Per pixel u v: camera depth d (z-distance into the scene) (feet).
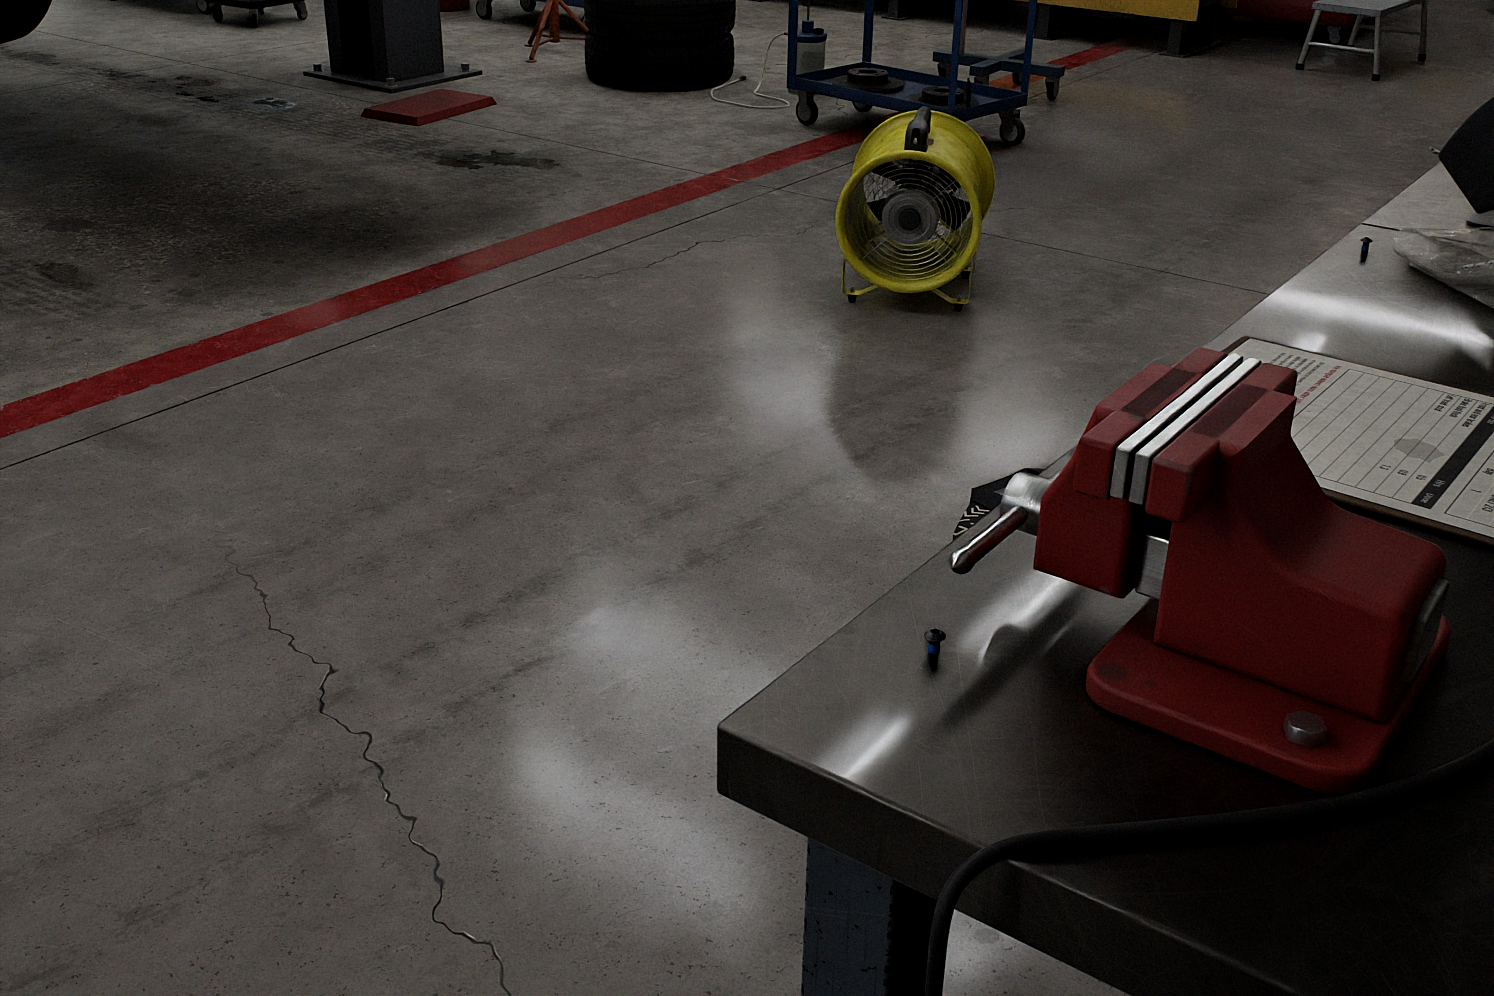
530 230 14.023
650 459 9.589
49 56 21.085
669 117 18.347
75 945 5.664
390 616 7.822
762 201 15.043
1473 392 3.354
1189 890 1.886
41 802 6.415
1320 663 2.153
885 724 2.195
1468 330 3.750
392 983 5.520
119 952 5.635
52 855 6.114
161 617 7.773
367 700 7.137
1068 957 1.932
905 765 2.107
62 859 6.094
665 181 15.672
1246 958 1.782
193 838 6.224
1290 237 14.247
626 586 8.142
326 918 5.817
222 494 9.041
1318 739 2.084
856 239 12.024
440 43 20.106
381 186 15.302
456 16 24.722
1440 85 20.977
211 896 5.915
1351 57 22.801
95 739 6.823
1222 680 2.234
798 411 10.321
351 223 14.122
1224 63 22.175
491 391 10.541
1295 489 2.266
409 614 7.843
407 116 17.758
